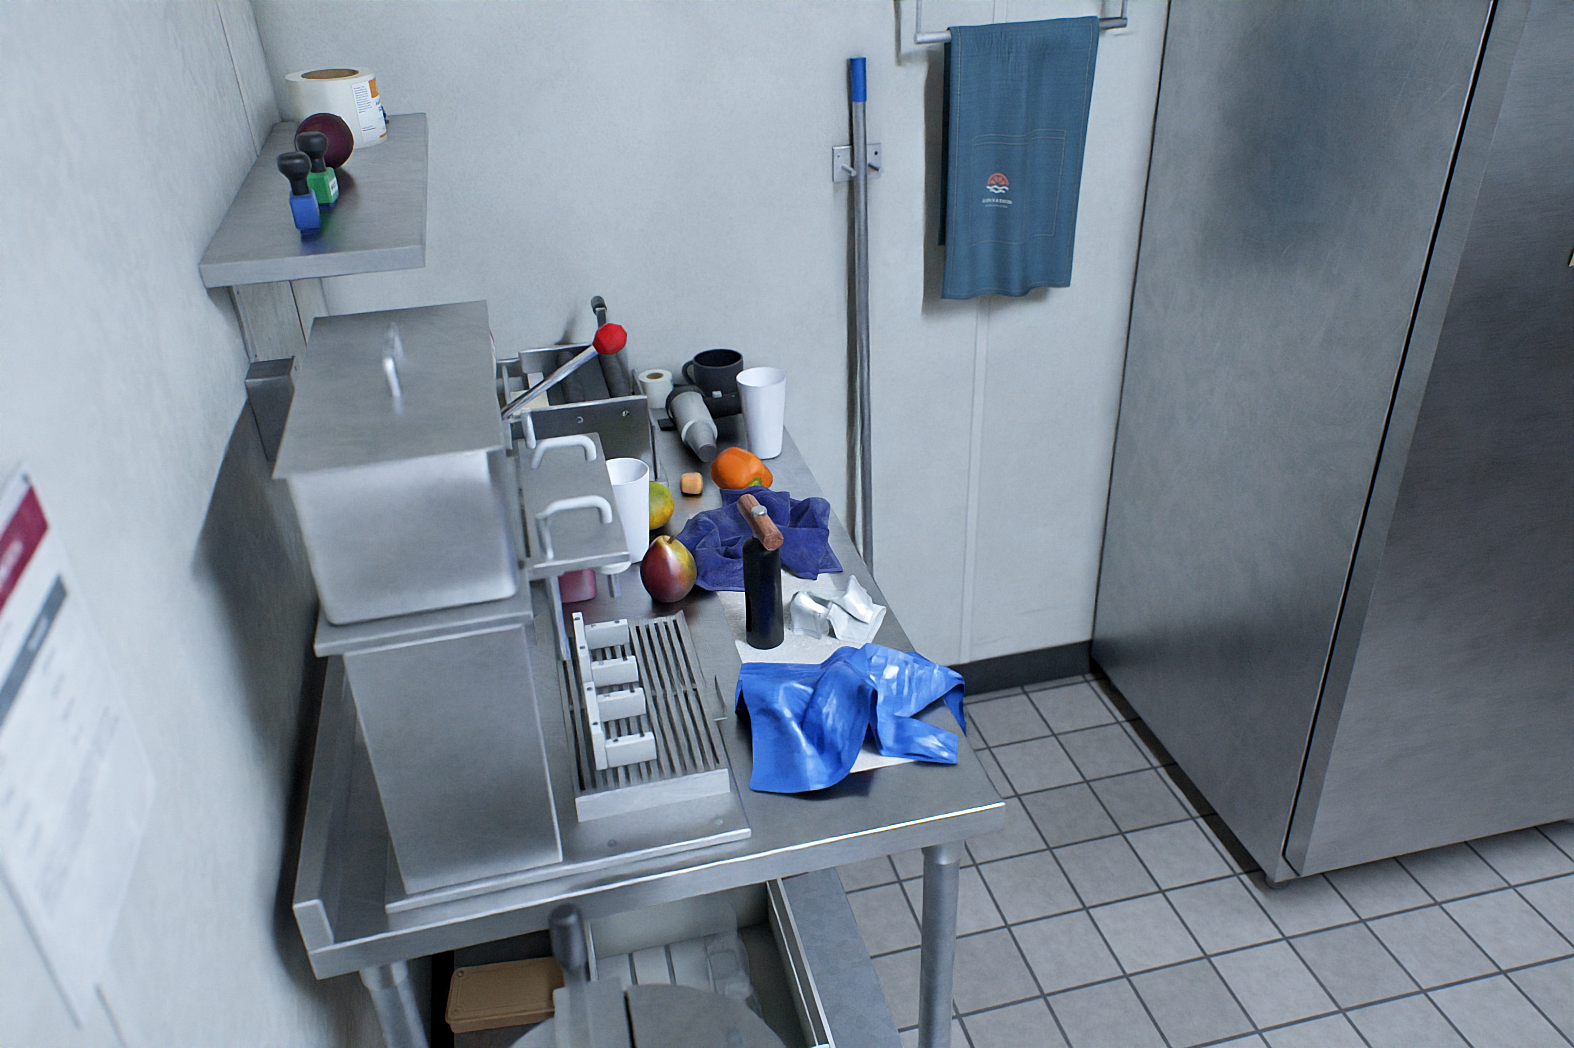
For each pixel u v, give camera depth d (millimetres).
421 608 1045
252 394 1369
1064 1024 2077
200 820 979
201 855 969
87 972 727
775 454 1974
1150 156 2299
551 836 1178
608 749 1253
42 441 784
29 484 749
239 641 1174
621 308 2183
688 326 2231
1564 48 1485
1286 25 1863
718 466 1817
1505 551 1891
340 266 1276
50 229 859
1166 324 2322
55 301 845
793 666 1474
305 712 1410
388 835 1255
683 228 2140
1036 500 2627
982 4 2082
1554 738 2153
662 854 1215
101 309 935
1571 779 2225
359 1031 1450
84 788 760
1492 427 1758
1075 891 2330
